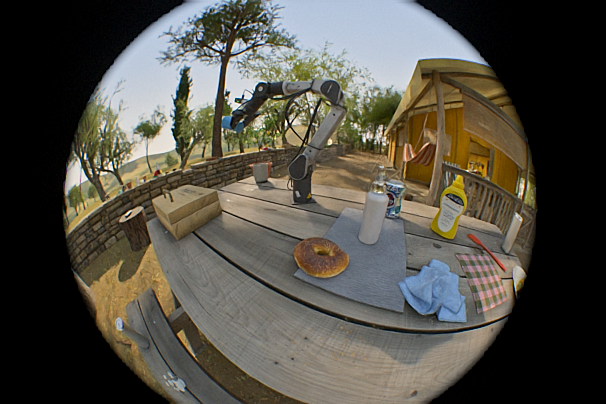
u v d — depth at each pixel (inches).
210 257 10.90
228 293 7.94
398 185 14.43
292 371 3.70
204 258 10.69
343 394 2.14
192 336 16.07
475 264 6.35
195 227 14.61
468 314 2.96
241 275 9.52
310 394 2.37
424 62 21.74
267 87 15.21
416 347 3.38
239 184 31.04
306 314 6.94
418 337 3.92
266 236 14.03
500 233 7.52
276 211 18.87
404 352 3.45
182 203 13.23
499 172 54.16
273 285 8.96
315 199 22.27
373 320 6.01
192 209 13.98
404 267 9.09
